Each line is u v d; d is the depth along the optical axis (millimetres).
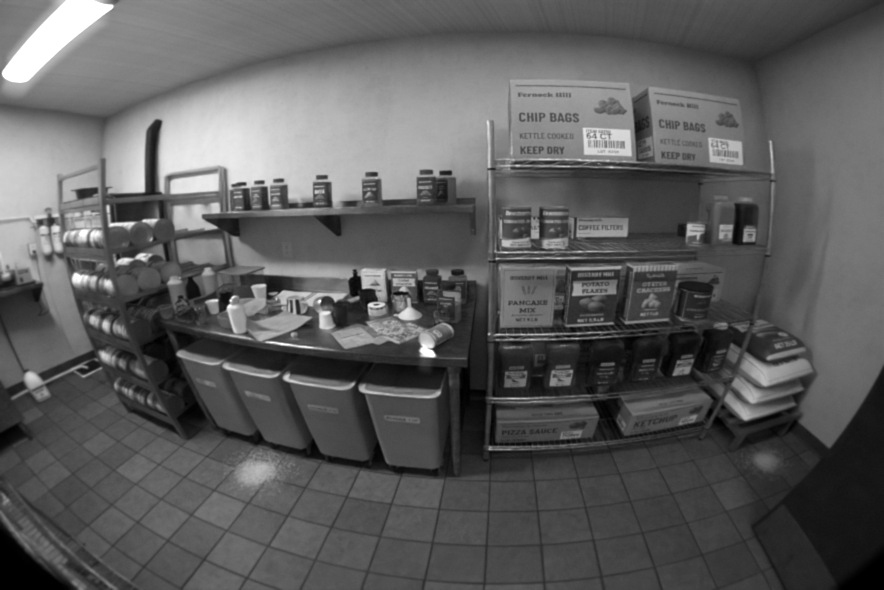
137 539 382
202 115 1767
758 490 695
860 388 662
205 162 1820
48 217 1407
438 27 1473
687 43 1361
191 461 1018
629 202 1633
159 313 1299
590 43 1491
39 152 1257
